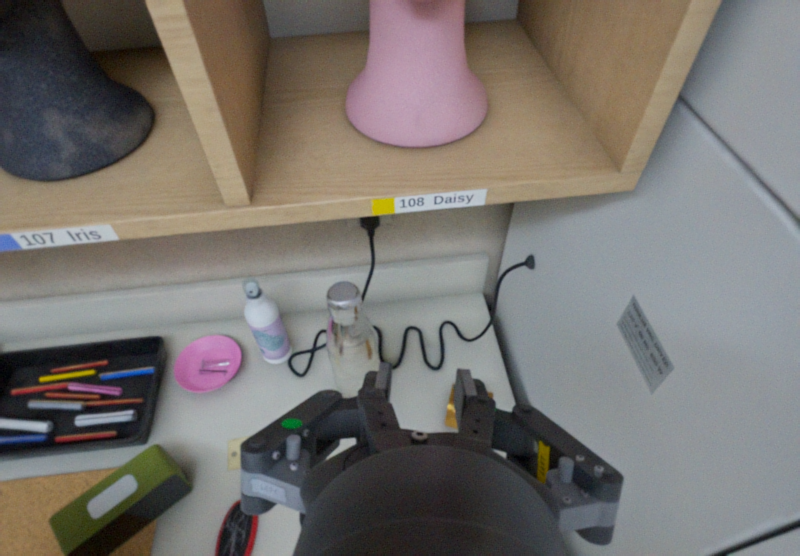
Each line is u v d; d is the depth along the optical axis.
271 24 0.503
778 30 0.252
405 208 0.351
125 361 0.810
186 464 0.697
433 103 0.365
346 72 0.459
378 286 0.838
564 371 0.589
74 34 0.346
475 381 0.246
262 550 0.623
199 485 0.678
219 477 0.684
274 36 0.513
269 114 0.414
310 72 0.460
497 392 0.758
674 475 0.385
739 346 0.302
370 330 0.605
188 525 0.645
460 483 0.109
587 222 0.488
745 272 0.291
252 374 0.790
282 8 0.493
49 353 0.790
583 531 0.164
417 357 0.803
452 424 0.685
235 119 0.318
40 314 0.795
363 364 0.624
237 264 0.784
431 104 0.365
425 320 0.851
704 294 0.328
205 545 0.628
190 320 0.852
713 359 0.326
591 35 0.369
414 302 0.877
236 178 0.320
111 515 0.577
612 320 0.458
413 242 0.791
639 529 0.448
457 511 0.099
